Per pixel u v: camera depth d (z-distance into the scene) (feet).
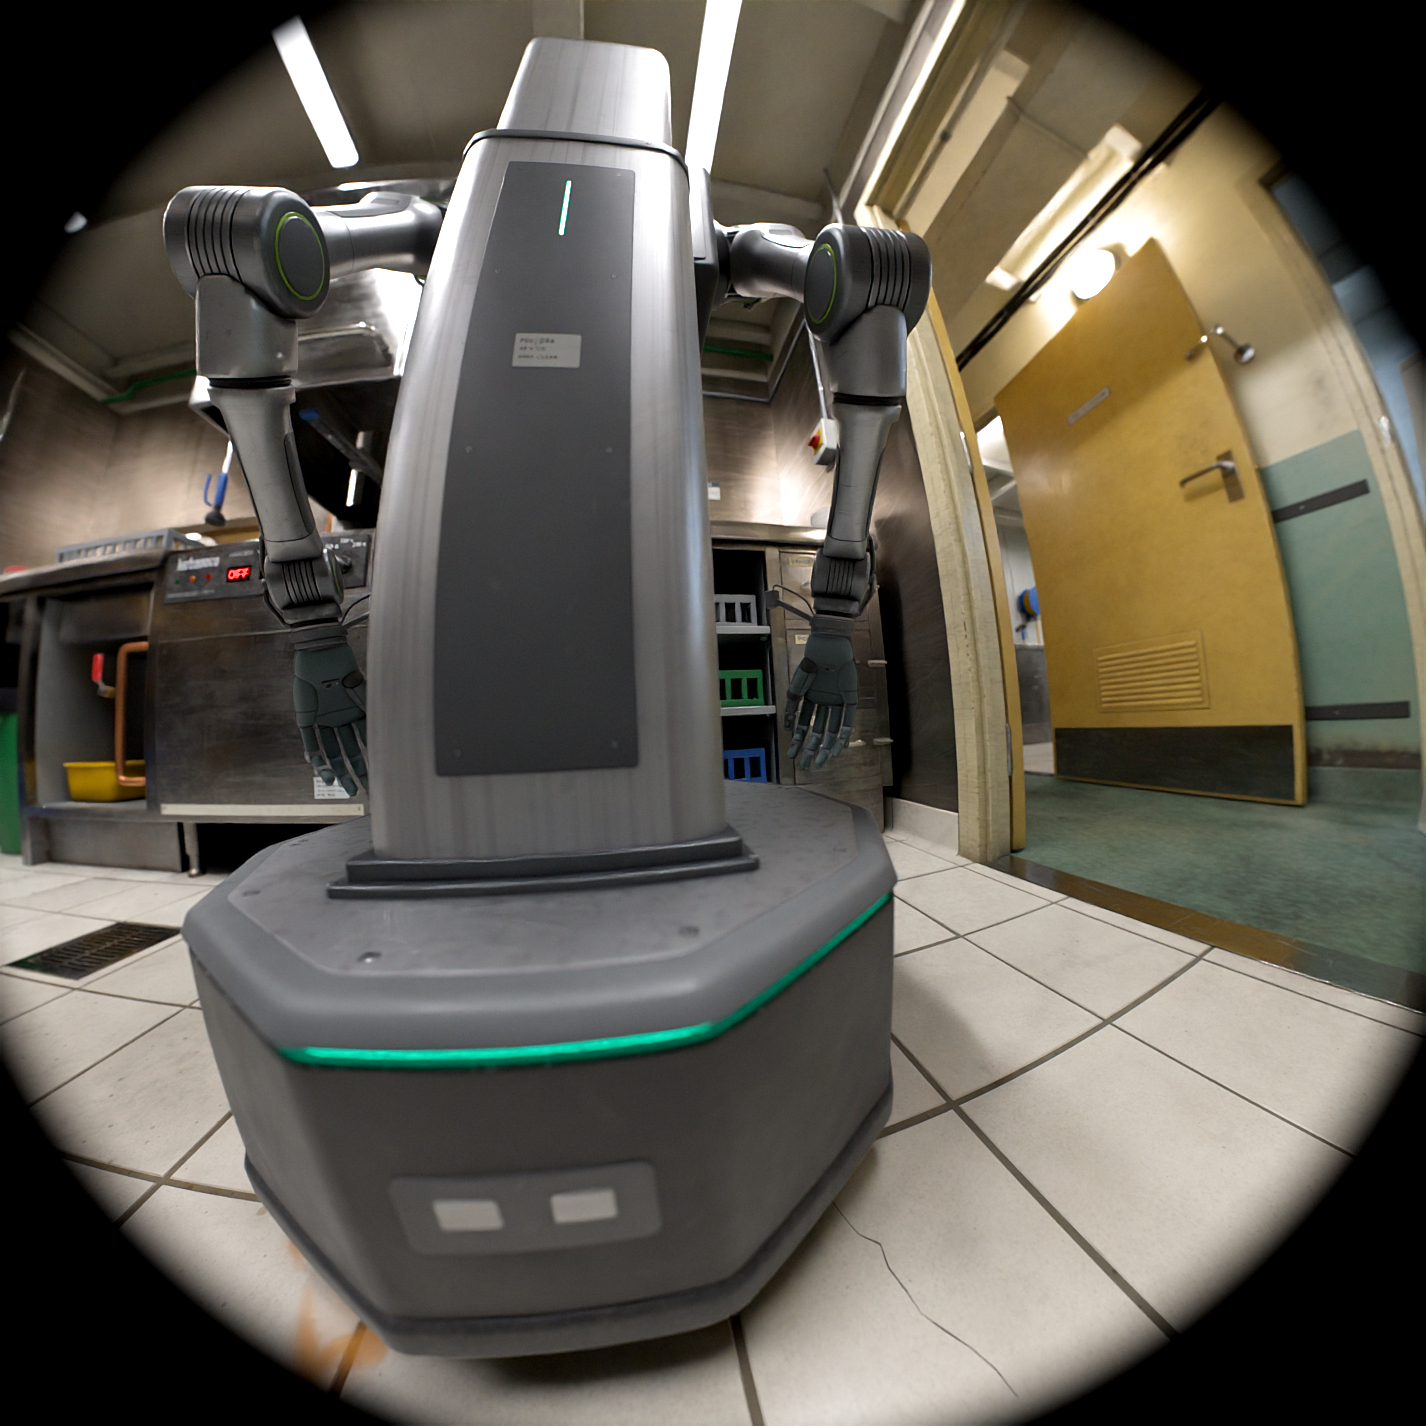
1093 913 1.620
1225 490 2.611
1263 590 2.429
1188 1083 0.662
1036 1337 0.308
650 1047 0.380
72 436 3.146
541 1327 0.298
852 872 0.686
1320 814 1.959
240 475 4.284
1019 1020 1.083
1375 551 1.741
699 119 2.538
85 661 2.423
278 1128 0.323
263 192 0.530
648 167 0.838
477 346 0.707
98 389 3.344
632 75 0.925
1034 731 9.954
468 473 0.692
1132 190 2.486
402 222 1.049
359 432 4.614
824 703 1.941
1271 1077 0.568
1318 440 1.977
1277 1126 0.456
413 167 2.646
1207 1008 0.868
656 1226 0.350
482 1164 0.324
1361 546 1.832
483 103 2.406
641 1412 0.285
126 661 2.281
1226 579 2.738
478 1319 0.292
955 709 2.741
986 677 2.561
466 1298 0.293
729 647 3.759
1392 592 1.664
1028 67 1.844
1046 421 4.510
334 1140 0.292
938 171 3.182
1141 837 2.427
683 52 2.203
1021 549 12.774
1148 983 1.069
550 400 0.733
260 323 0.700
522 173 0.751
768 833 0.977
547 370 0.735
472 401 0.700
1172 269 2.483
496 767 0.673
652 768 0.736
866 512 1.414
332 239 0.786
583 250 0.770
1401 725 1.649
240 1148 0.590
